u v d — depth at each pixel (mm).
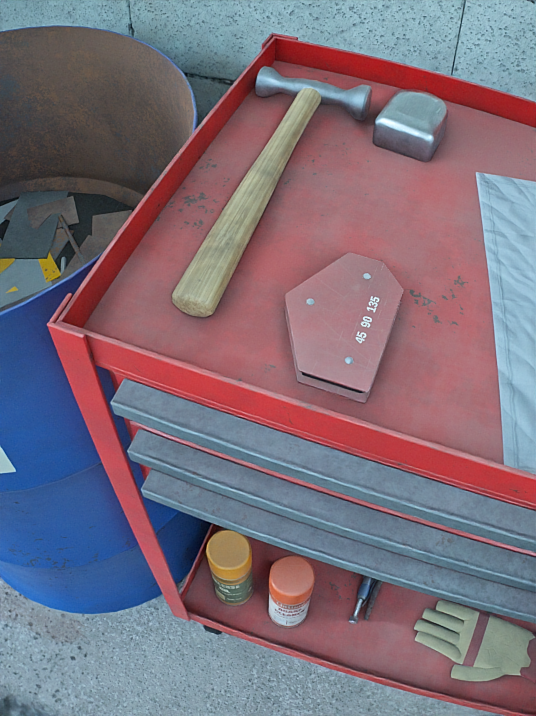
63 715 1122
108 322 526
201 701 1160
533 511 455
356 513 533
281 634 1115
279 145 615
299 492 543
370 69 718
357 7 764
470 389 499
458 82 690
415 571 581
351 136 667
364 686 1184
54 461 775
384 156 650
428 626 1110
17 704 1125
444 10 725
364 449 465
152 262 562
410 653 1096
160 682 1178
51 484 809
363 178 629
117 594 1195
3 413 670
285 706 1159
